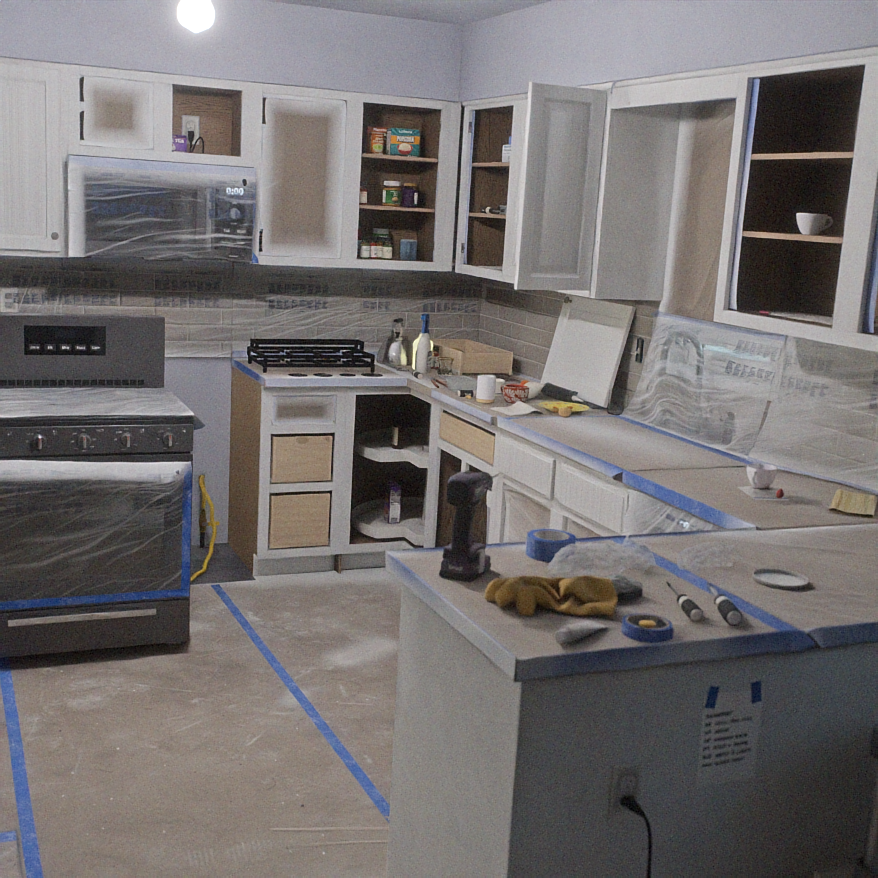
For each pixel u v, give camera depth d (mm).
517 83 4981
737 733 2370
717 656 2279
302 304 5778
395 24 5346
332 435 5456
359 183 5455
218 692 4133
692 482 3615
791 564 2812
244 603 5034
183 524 4341
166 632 4406
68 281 5343
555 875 2268
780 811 2459
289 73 5209
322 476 5354
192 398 5672
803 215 3511
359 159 5432
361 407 6004
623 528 3743
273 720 3939
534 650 2170
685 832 2371
